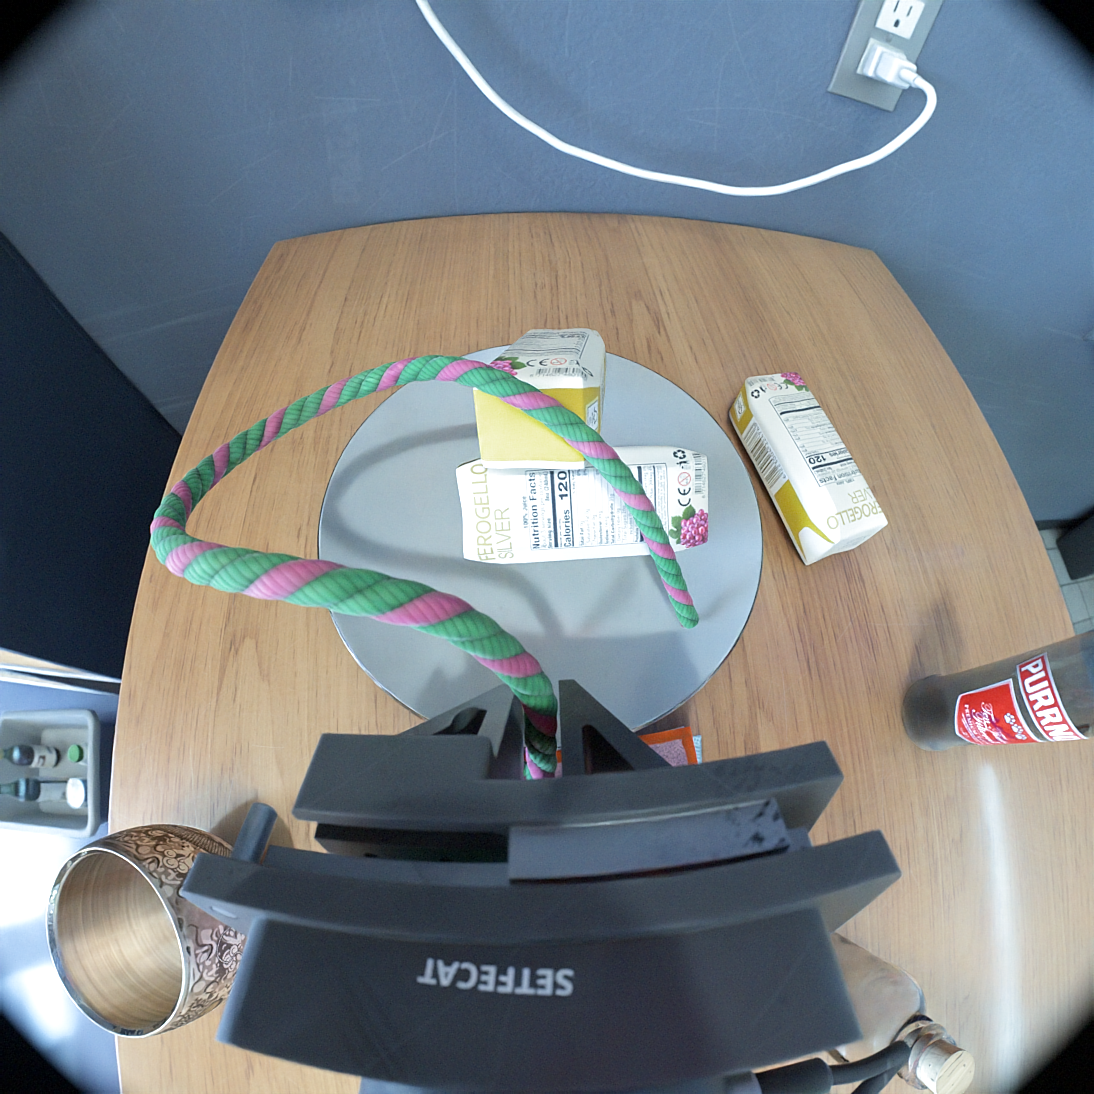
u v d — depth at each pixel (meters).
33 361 0.311
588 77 0.257
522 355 0.160
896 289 0.353
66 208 0.253
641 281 0.321
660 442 0.241
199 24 0.172
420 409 0.239
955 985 0.131
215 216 0.314
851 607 0.219
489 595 0.209
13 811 0.713
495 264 0.325
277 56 0.209
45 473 0.341
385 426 0.231
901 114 0.251
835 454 0.210
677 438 0.239
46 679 0.560
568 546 0.185
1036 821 0.164
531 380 0.145
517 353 0.162
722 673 0.205
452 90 0.260
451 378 0.143
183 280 0.365
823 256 0.363
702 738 0.192
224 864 0.050
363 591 0.077
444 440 0.241
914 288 0.426
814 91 0.250
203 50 0.189
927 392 0.293
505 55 0.239
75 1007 0.581
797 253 0.360
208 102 0.224
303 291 0.313
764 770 0.061
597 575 0.215
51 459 0.348
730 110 0.276
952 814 0.171
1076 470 0.852
